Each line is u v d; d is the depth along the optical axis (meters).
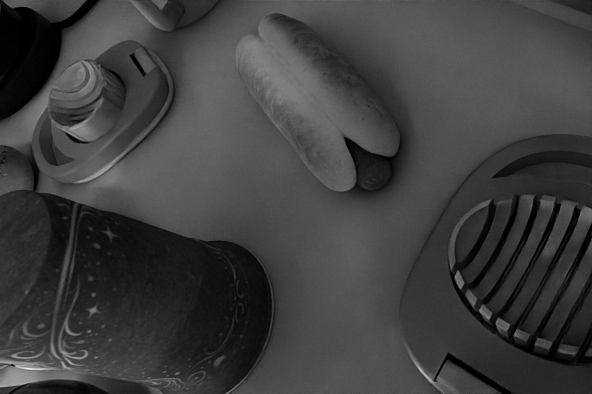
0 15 0.364
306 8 0.290
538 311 0.163
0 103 0.372
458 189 0.188
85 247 0.142
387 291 0.198
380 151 0.202
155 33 0.350
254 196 0.249
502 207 0.168
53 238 0.135
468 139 0.210
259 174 0.254
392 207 0.213
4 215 0.147
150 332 0.163
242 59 0.245
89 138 0.304
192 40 0.327
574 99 0.198
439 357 0.166
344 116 0.200
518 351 0.157
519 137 0.201
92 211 0.157
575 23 0.211
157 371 0.179
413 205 0.209
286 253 0.227
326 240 0.220
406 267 0.199
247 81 0.244
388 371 0.186
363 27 0.264
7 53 0.366
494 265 0.174
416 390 0.179
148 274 0.160
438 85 0.228
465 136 0.211
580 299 0.164
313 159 0.206
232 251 0.224
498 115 0.209
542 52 0.212
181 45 0.331
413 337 0.172
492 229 0.174
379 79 0.245
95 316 0.145
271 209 0.241
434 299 0.174
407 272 0.198
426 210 0.205
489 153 0.204
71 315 0.139
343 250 0.215
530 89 0.207
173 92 0.311
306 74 0.214
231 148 0.271
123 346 0.158
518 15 0.225
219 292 0.192
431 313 0.173
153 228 0.182
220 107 0.288
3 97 0.369
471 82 0.221
